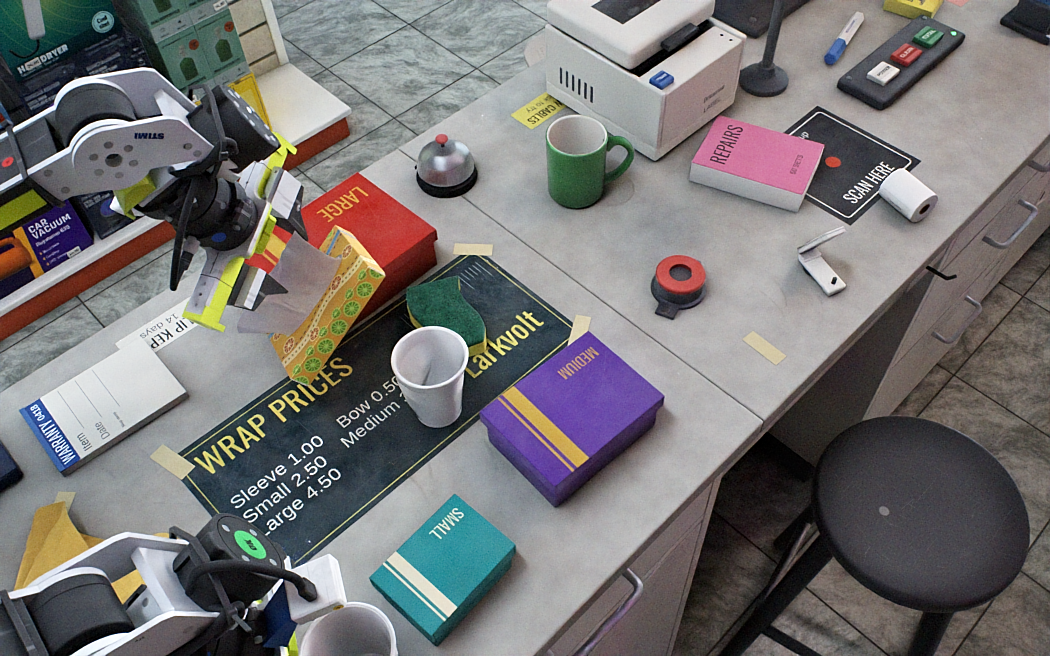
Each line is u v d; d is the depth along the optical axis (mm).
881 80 1309
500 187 1222
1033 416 2061
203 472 961
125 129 651
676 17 1192
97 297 2307
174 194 721
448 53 2915
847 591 1817
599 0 1217
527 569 891
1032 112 1302
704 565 1852
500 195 1213
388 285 1084
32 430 982
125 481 957
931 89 1335
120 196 712
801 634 1766
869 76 1319
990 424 2049
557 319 1081
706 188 1216
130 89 702
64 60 2012
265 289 847
